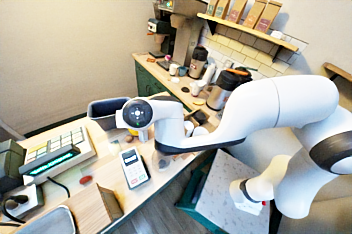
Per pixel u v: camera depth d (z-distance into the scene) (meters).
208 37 1.113
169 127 0.278
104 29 1.030
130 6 1.034
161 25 1.145
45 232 0.186
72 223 0.217
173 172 0.503
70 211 0.230
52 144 0.416
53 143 0.420
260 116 0.184
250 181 0.520
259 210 0.571
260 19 0.656
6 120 0.849
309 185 0.272
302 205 0.284
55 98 1.118
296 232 0.819
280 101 0.166
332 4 0.450
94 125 0.575
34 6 0.582
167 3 0.798
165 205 1.091
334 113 0.168
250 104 0.188
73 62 1.035
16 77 0.754
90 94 1.382
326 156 0.154
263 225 0.527
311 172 0.256
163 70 1.208
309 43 0.605
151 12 1.201
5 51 0.601
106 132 0.565
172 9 0.789
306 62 0.655
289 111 0.164
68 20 0.797
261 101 0.179
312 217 0.809
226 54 1.051
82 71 1.148
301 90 0.155
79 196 0.260
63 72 1.026
